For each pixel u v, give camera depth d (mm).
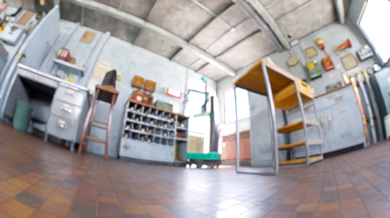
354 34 1120
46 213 75
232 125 3243
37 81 891
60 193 162
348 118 1027
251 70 1284
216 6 1941
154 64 3014
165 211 255
